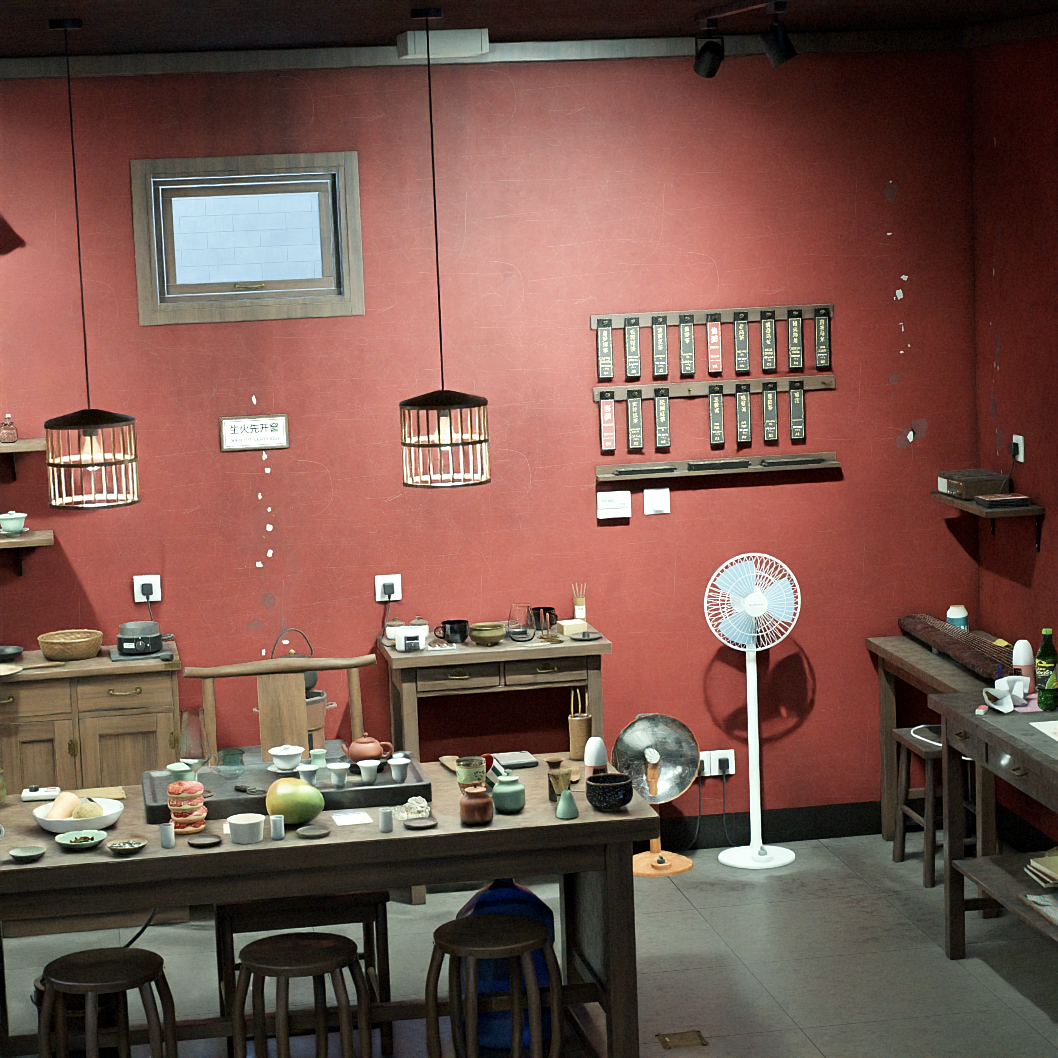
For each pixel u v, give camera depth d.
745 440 8.840
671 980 7.601
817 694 9.027
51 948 8.158
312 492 8.636
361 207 8.543
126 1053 6.667
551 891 8.577
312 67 8.415
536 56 8.534
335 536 8.668
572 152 8.640
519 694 8.845
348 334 8.589
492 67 8.558
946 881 7.674
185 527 8.578
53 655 8.319
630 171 8.681
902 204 8.856
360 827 6.604
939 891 8.402
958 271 8.920
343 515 8.663
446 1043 7.132
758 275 8.801
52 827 6.619
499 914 6.781
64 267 8.405
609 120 8.647
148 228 8.432
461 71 8.543
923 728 8.711
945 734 7.600
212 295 8.527
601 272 8.708
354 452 8.643
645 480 8.825
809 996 7.408
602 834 6.575
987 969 7.588
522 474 8.749
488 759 6.878
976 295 8.924
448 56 7.881
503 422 8.716
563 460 8.767
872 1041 7.014
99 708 8.218
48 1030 6.427
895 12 7.683
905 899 8.327
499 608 8.795
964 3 7.343
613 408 8.750
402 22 7.191
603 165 8.663
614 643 8.879
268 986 7.692
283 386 8.574
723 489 8.876
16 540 8.292
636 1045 6.715
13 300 8.390
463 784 6.661
